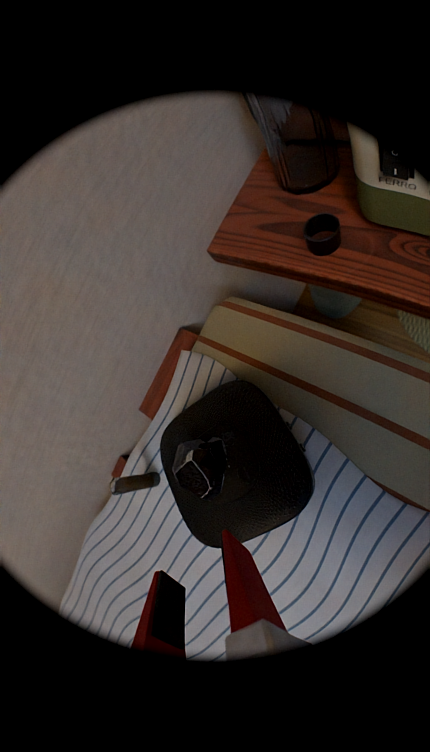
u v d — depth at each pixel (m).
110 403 0.328
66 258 0.214
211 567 0.238
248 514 0.190
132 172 0.222
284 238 0.287
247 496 0.193
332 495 0.204
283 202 0.298
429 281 0.207
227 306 0.293
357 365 0.217
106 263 0.246
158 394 0.359
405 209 0.186
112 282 0.261
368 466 0.197
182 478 0.190
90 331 0.265
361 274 0.239
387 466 0.190
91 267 0.236
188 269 0.336
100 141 0.185
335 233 0.233
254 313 0.275
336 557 0.191
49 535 0.330
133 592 0.273
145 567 0.273
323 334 0.236
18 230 0.174
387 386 0.202
